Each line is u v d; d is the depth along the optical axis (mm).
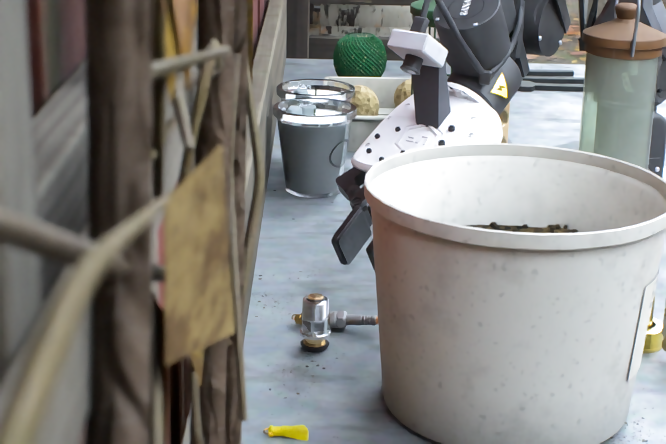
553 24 1173
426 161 974
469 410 852
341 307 1107
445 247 816
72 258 216
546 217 991
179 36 321
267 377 973
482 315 822
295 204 1375
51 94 406
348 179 1107
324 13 2842
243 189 542
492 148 989
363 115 1647
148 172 260
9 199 232
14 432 141
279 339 1040
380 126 1111
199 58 320
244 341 1035
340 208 1365
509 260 802
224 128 462
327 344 1022
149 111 255
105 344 264
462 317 828
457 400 853
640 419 921
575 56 6497
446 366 848
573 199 978
